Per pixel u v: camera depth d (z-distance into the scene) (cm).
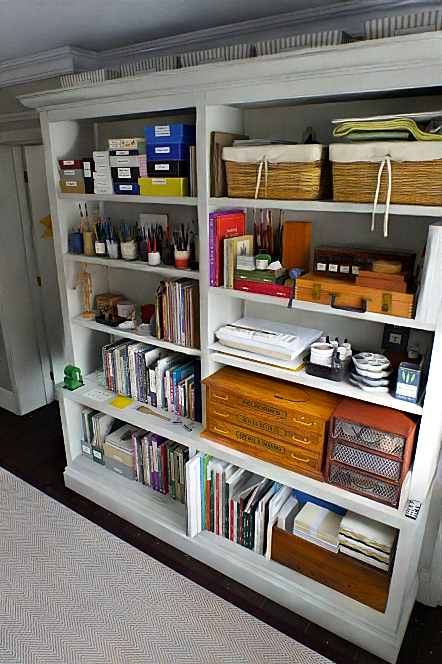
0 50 219.5
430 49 118.1
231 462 193.7
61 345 370.4
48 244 343.4
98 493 255.4
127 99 183.2
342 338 193.1
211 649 178.0
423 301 140.3
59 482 277.2
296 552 187.7
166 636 183.2
